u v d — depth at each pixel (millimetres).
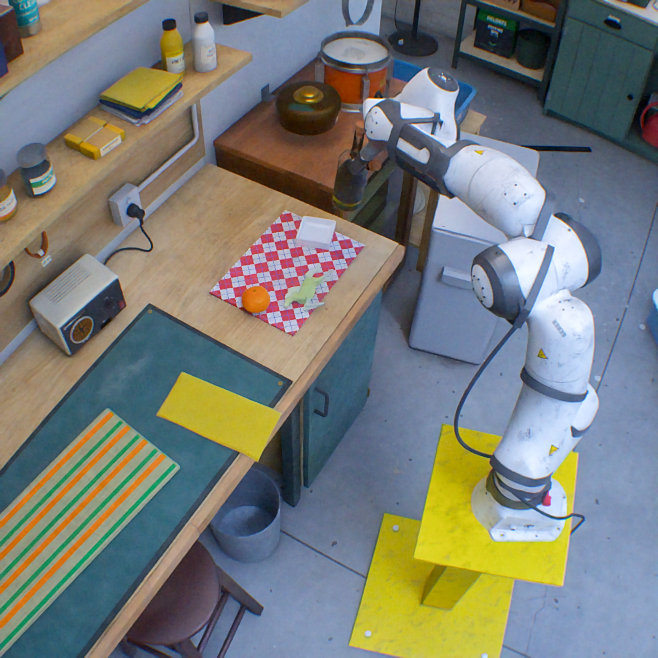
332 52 2017
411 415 2486
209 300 1683
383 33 4200
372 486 2309
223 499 1392
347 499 2277
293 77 2201
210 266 1751
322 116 1838
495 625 1986
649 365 2642
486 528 1404
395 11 4238
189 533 1316
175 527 1317
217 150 2007
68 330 1496
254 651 1937
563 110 3574
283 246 1793
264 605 2036
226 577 1626
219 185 1943
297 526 2211
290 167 1906
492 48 3819
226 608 2023
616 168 3438
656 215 3222
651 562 2112
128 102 1395
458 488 1466
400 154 1169
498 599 2042
